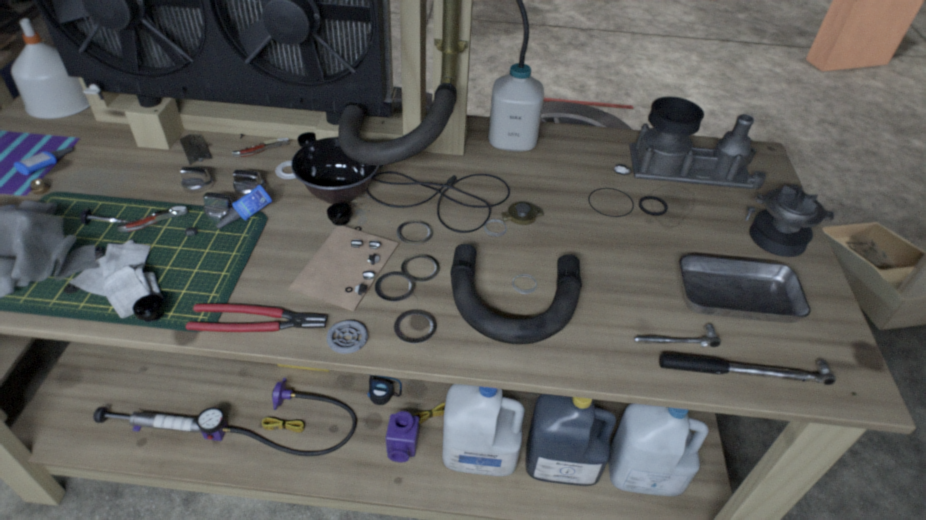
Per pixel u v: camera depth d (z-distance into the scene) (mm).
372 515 1602
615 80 3274
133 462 1468
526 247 1172
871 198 2637
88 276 1070
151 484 1526
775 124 3027
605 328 1039
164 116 1313
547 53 3462
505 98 1305
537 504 1435
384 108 1245
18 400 1796
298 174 1182
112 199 1218
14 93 2721
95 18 1085
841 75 3415
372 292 1076
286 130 1376
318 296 1058
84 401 1578
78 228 1156
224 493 1518
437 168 1336
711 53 3541
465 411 1338
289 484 1445
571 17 3812
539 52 3466
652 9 3946
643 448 1326
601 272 1133
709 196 1305
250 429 1541
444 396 1630
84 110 1441
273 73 1181
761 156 1417
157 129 1311
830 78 3385
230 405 1586
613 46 3555
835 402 953
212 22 1113
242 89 1203
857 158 2847
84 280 1062
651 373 978
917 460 1774
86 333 990
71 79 1397
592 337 1025
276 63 1210
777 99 3200
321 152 1268
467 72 1235
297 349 984
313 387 1634
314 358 973
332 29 1149
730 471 1727
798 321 1067
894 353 2047
